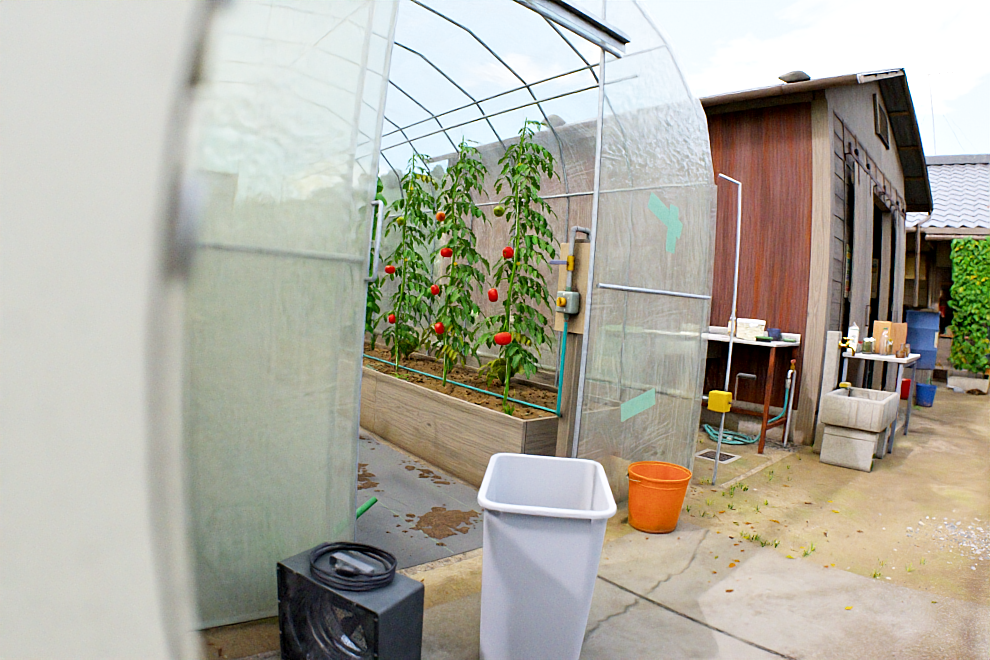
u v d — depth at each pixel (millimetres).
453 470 2708
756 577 1675
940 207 7744
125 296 129
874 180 4435
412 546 1855
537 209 5884
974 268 6532
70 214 118
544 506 1456
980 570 1467
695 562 1817
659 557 1865
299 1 1228
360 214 4179
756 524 2164
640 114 4580
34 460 113
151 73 129
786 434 3501
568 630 1100
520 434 2359
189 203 139
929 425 4196
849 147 3793
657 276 4693
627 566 1792
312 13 1254
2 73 101
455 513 2197
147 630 130
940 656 1035
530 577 1104
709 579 1681
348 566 1067
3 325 108
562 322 2349
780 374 3789
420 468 2759
